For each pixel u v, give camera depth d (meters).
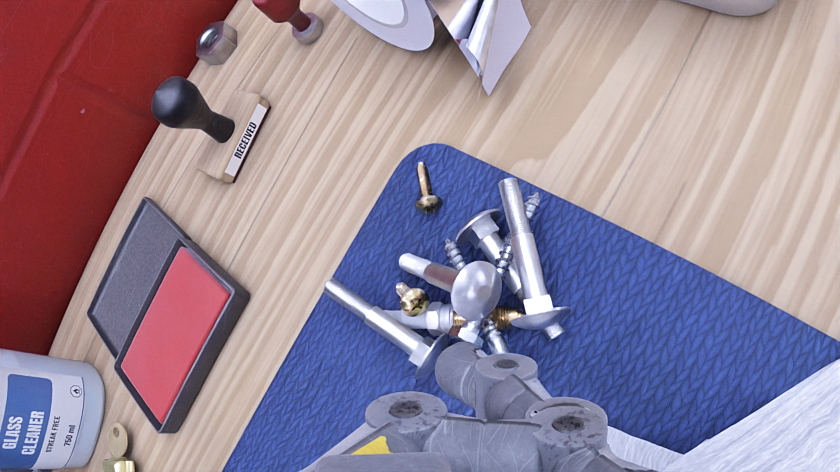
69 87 0.344
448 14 0.244
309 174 0.324
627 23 0.260
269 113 0.355
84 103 0.360
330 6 0.361
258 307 0.313
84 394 0.339
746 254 0.208
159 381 0.316
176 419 0.309
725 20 0.237
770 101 0.218
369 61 0.329
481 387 0.152
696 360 0.202
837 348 0.177
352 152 0.314
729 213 0.215
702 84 0.235
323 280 0.298
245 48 0.390
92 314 0.384
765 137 0.215
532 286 0.214
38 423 0.303
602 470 0.088
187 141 0.389
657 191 0.232
